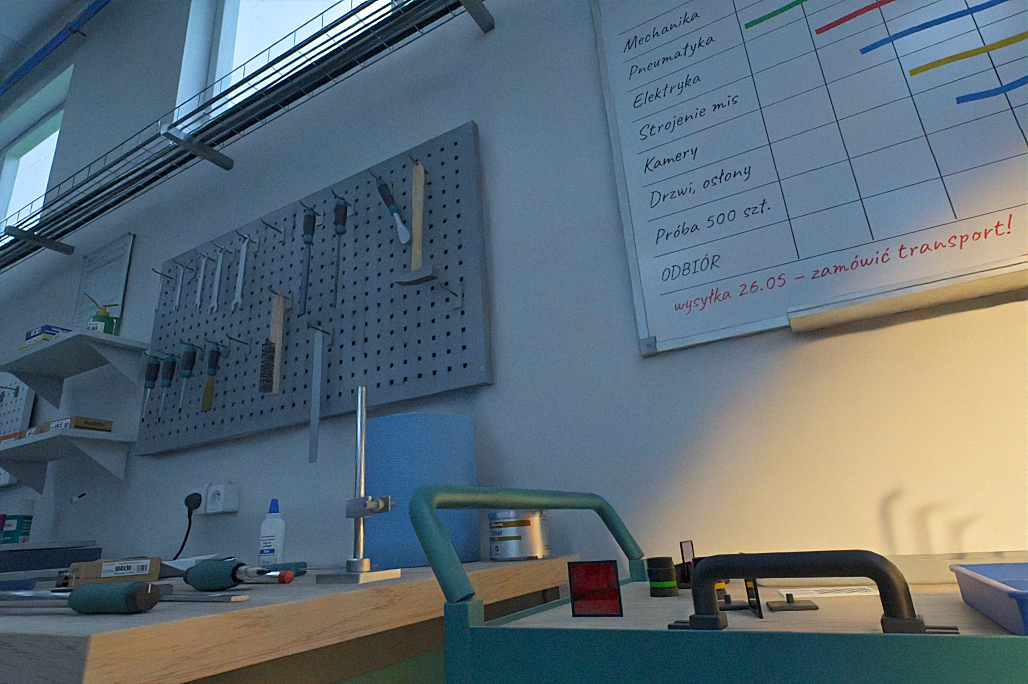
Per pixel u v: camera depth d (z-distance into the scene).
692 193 1.040
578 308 1.111
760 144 0.999
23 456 1.829
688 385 0.969
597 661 0.407
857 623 0.432
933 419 0.791
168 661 0.380
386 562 0.888
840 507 0.819
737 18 1.083
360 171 1.547
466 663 0.455
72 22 2.832
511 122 1.319
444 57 1.493
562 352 1.104
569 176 1.200
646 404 0.997
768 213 0.963
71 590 0.488
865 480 0.813
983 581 0.390
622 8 1.226
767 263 0.943
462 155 1.305
